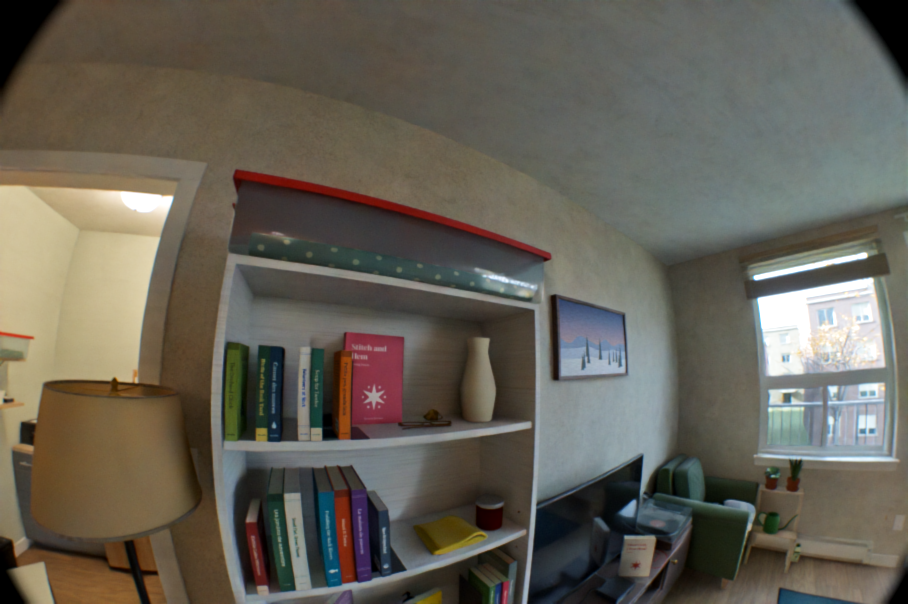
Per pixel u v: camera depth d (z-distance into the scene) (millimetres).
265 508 591
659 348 2010
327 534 460
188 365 572
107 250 1429
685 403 2138
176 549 452
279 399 458
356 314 805
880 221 740
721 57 505
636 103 810
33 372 850
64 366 1138
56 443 179
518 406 830
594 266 1577
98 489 207
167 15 346
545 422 1202
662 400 1966
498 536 691
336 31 590
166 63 497
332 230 679
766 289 1564
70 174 367
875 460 681
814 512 977
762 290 1591
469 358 820
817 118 512
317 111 823
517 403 836
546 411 1213
